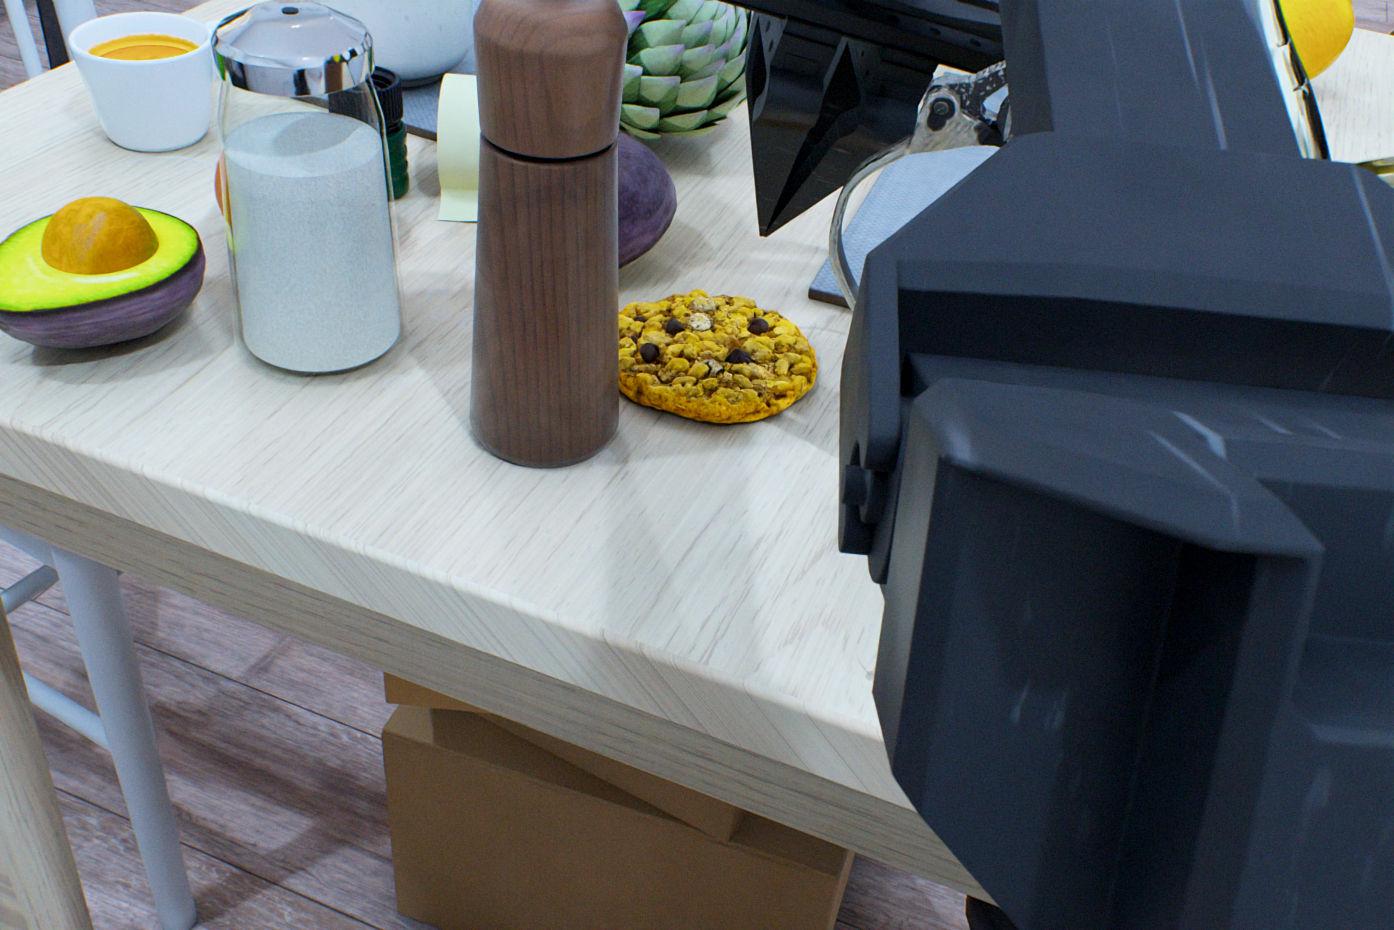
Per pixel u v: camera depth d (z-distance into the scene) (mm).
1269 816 117
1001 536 132
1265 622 115
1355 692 124
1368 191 204
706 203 673
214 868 1191
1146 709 137
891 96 455
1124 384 182
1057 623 135
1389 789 117
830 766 424
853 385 193
